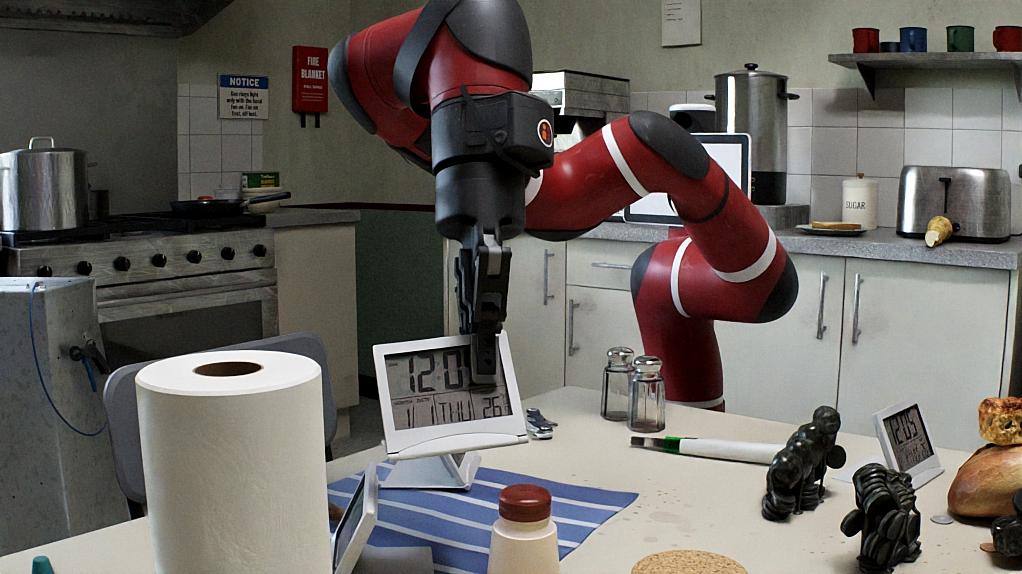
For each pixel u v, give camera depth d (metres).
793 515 0.861
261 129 3.705
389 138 0.894
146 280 2.575
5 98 2.803
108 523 2.028
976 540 0.769
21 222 2.317
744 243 1.238
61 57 2.956
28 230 2.323
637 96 3.140
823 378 2.232
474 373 0.701
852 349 2.176
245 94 3.608
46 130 2.945
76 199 2.409
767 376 2.331
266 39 3.680
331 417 1.500
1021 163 2.351
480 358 0.697
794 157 2.803
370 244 4.085
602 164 1.104
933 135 2.512
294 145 3.861
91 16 2.987
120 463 1.170
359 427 3.707
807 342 2.251
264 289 2.913
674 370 1.559
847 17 2.640
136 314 2.541
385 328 4.080
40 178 2.314
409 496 0.923
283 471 0.469
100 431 1.948
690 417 1.222
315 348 1.485
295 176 3.882
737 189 1.212
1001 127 2.380
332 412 1.503
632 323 2.578
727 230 1.207
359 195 4.100
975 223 2.094
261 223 2.967
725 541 0.805
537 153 0.728
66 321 1.860
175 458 0.453
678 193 1.134
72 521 1.853
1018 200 2.371
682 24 2.985
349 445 3.461
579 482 0.971
